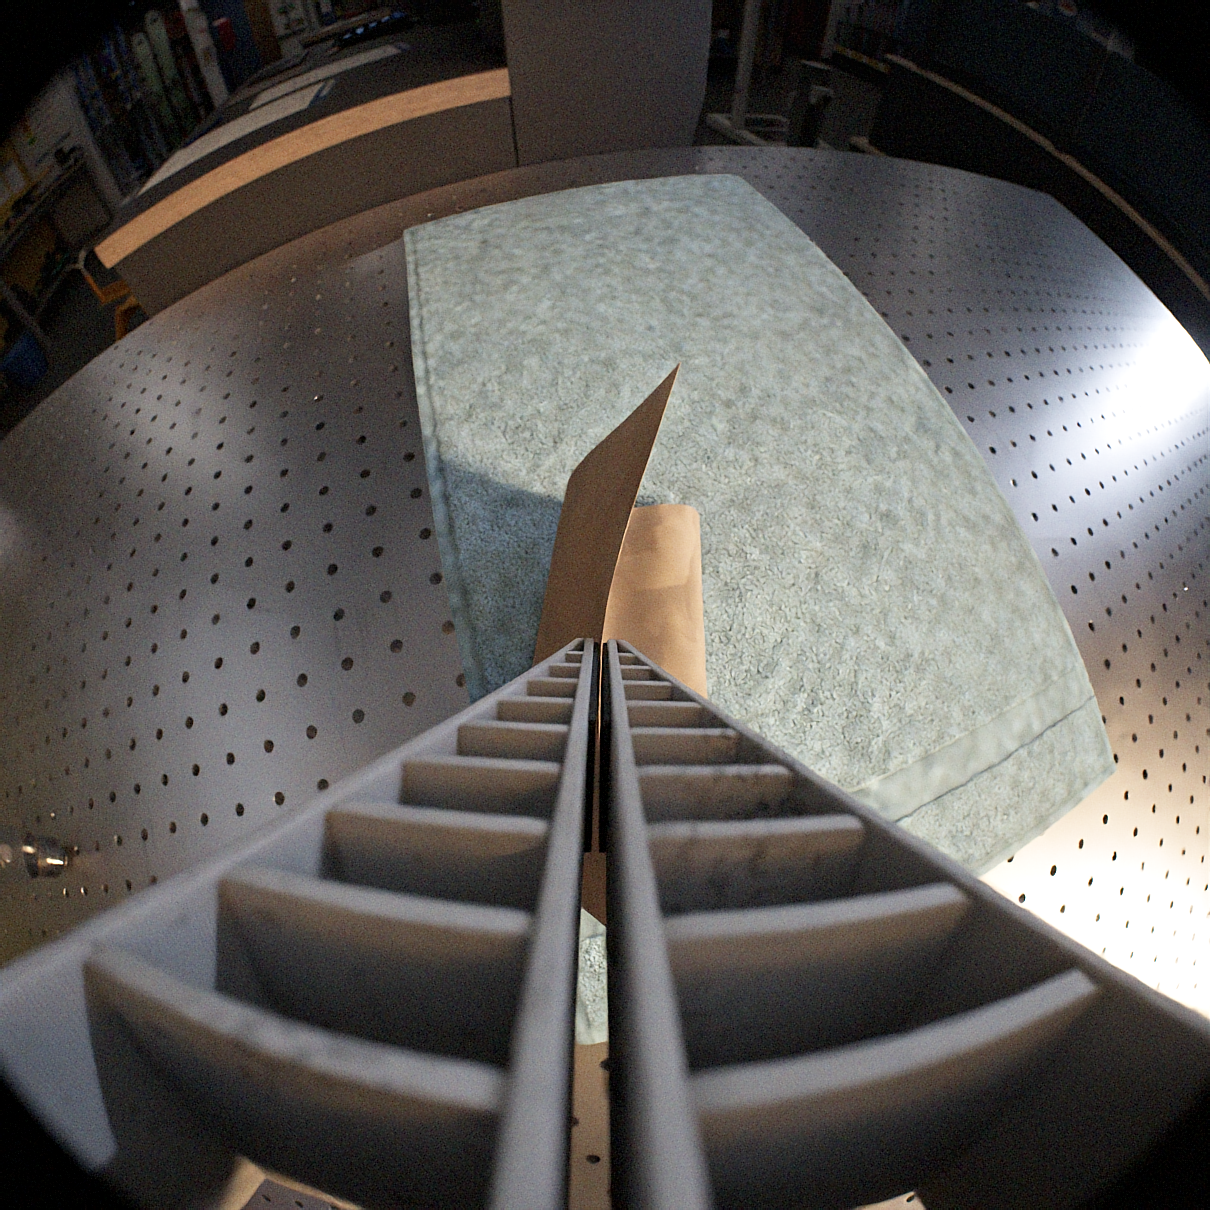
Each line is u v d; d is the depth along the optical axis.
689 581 0.216
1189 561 0.247
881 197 0.394
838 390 0.277
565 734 0.058
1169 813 0.184
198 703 0.215
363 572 0.240
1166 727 0.204
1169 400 0.319
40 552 0.251
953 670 0.218
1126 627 0.228
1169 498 0.268
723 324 0.295
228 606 0.234
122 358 0.326
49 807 0.186
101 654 0.223
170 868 0.184
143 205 0.324
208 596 0.236
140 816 0.192
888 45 2.553
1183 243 0.501
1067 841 0.188
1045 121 0.658
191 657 0.224
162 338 0.328
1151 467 0.278
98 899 0.171
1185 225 0.446
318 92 0.413
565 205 0.353
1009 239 0.394
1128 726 0.207
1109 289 0.390
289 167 0.379
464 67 0.383
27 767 0.193
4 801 0.181
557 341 0.288
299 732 0.212
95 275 1.978
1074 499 0.261
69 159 1.365
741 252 0.327
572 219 0.343
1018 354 0.310
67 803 0.189
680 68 0.417
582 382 0.275
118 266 0.348
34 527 0.260
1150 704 0.210
